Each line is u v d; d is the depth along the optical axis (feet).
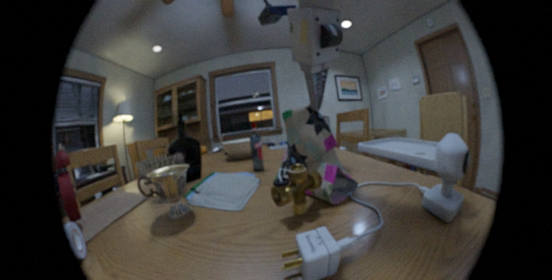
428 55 3.145
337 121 3.734
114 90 3.534
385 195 0.648
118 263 0.170
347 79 8.676
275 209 0.766
